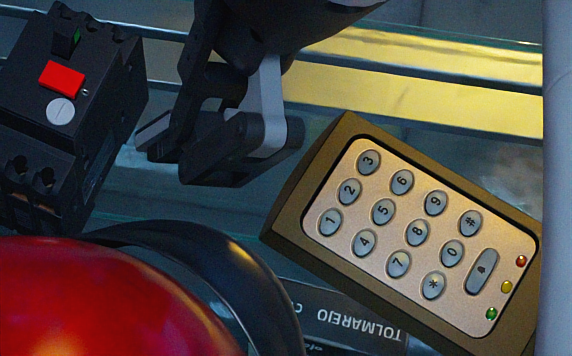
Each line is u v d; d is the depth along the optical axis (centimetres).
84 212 82.2
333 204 82.1
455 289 80.4
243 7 59.4
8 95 77.2
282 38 60.4
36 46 78.3
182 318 58.8
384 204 82.0
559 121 38.6
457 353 79.6
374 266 80.9
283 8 58.3
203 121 66.4
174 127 66.2
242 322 62.6
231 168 63.9
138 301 57.8
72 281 57.0
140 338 56.1
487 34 200.0
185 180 65.4
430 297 80.1
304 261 81.8
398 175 82.8
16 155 77.8
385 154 83.5
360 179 82.7
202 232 66.5
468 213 82.0
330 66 88.2
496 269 80.8
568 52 38.7
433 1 201.8
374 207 82.1
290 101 87.3
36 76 77.7
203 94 65.2
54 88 77.1
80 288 56.8
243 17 59.8
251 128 61.1
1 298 55.3
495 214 82.4
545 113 39.7
